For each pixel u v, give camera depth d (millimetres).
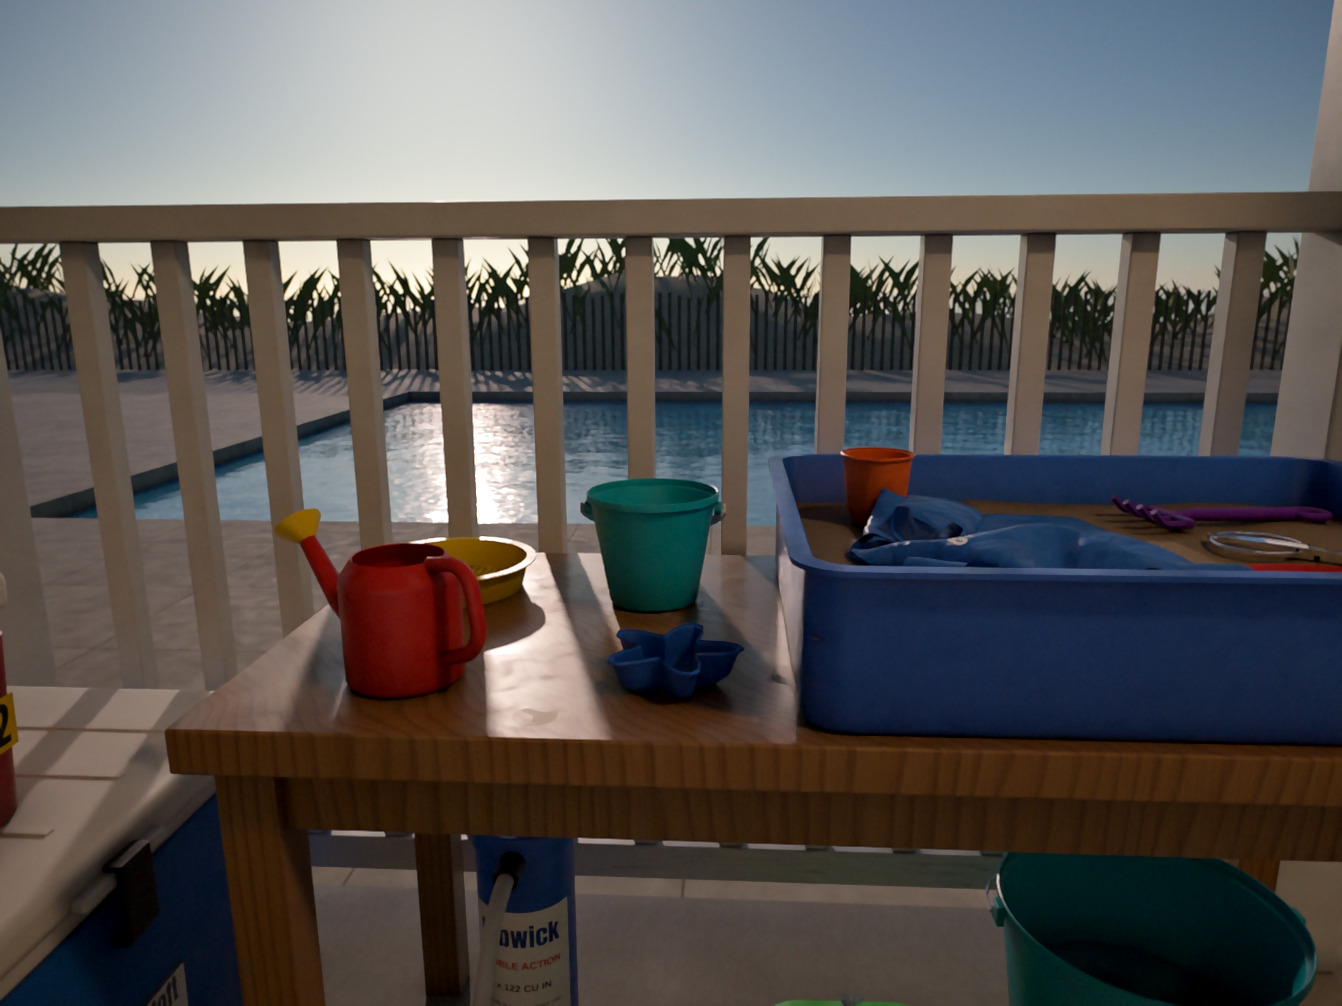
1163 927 1054
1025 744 626
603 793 678
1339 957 1232
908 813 667
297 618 1224
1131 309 1072
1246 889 984
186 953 962
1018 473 1023
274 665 767
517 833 690
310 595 1242
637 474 1152
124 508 1215
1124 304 1074
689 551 872
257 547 3880
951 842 670
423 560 765
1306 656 605
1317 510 943
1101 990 836
